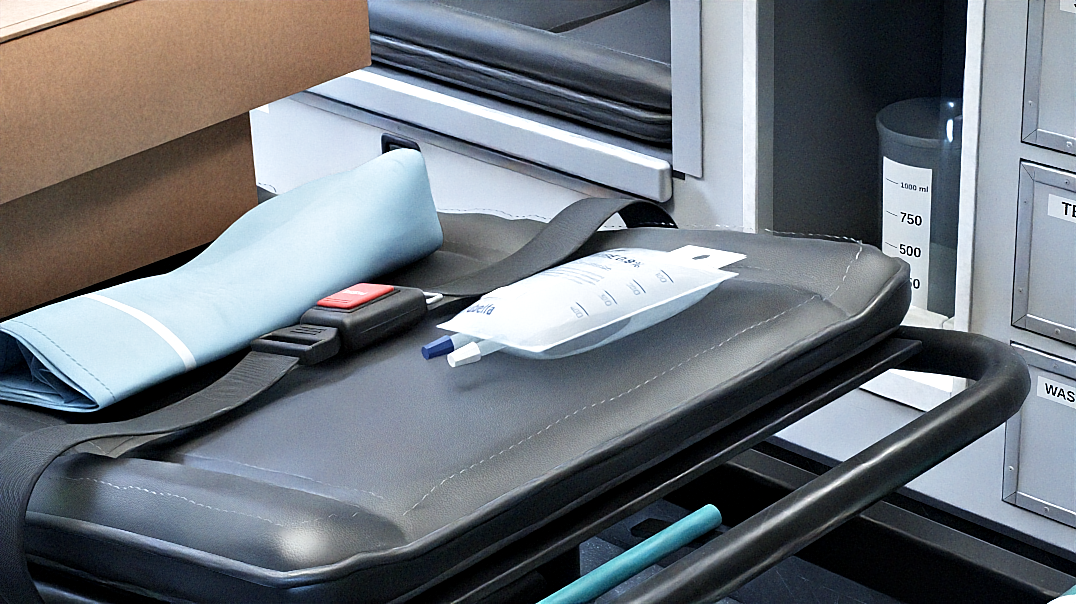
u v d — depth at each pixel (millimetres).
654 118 1956
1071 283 1683
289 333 1368
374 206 1494
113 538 1175
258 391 1315
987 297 1744
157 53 1580
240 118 1709
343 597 1084
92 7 1528
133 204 1661
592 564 2139
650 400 1237
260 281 1436
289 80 1683
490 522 1144
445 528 1123
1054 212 1672
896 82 1984
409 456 1183
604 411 1220
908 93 2002
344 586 1082
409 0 2159
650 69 1953
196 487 1164
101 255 1653
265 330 1413
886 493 1209
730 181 1899
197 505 1150
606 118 1999
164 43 1582
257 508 1120
